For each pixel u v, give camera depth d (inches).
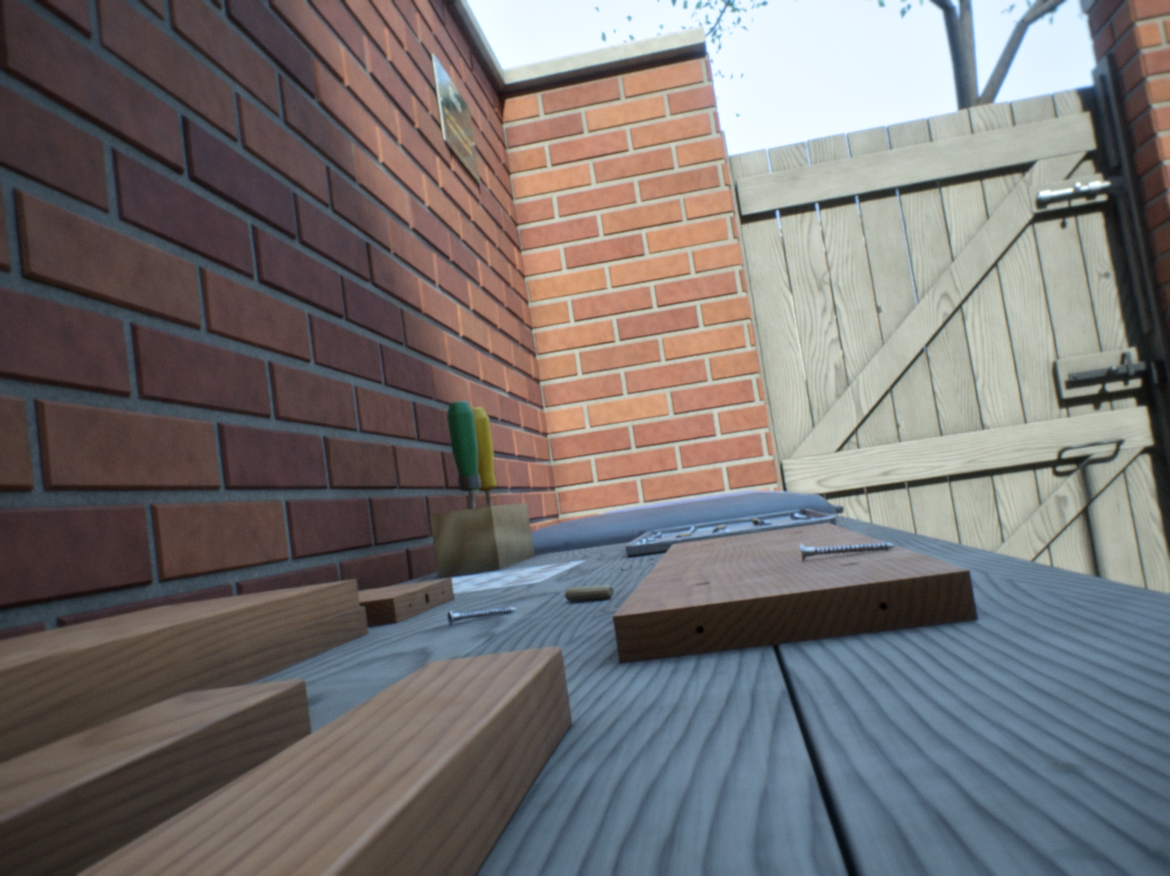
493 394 71.60
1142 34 86.43
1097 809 5.28
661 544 34.62
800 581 13.24
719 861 5.33
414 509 49.31
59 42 25.78
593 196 93.30
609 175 93.15
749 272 98.86
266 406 34.56
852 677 9.52
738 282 90.81
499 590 28.15
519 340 86.04
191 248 31.13
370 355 46.32
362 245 47.59
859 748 7.08
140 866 4.27
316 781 5.35
